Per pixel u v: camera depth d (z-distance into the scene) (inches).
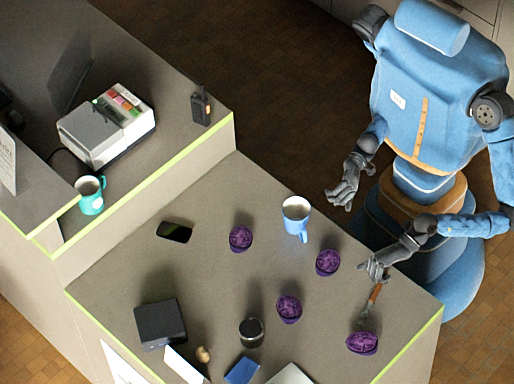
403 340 118.86
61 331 132.62
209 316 117.74
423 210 140.26
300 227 123.45
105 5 190.49
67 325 127.74
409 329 119.92
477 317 155.93
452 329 154.05
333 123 177.99
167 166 122.93
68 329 128.78
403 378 125.90
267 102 179.36
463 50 121.79
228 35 188.97
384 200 143.66
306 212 126.22
